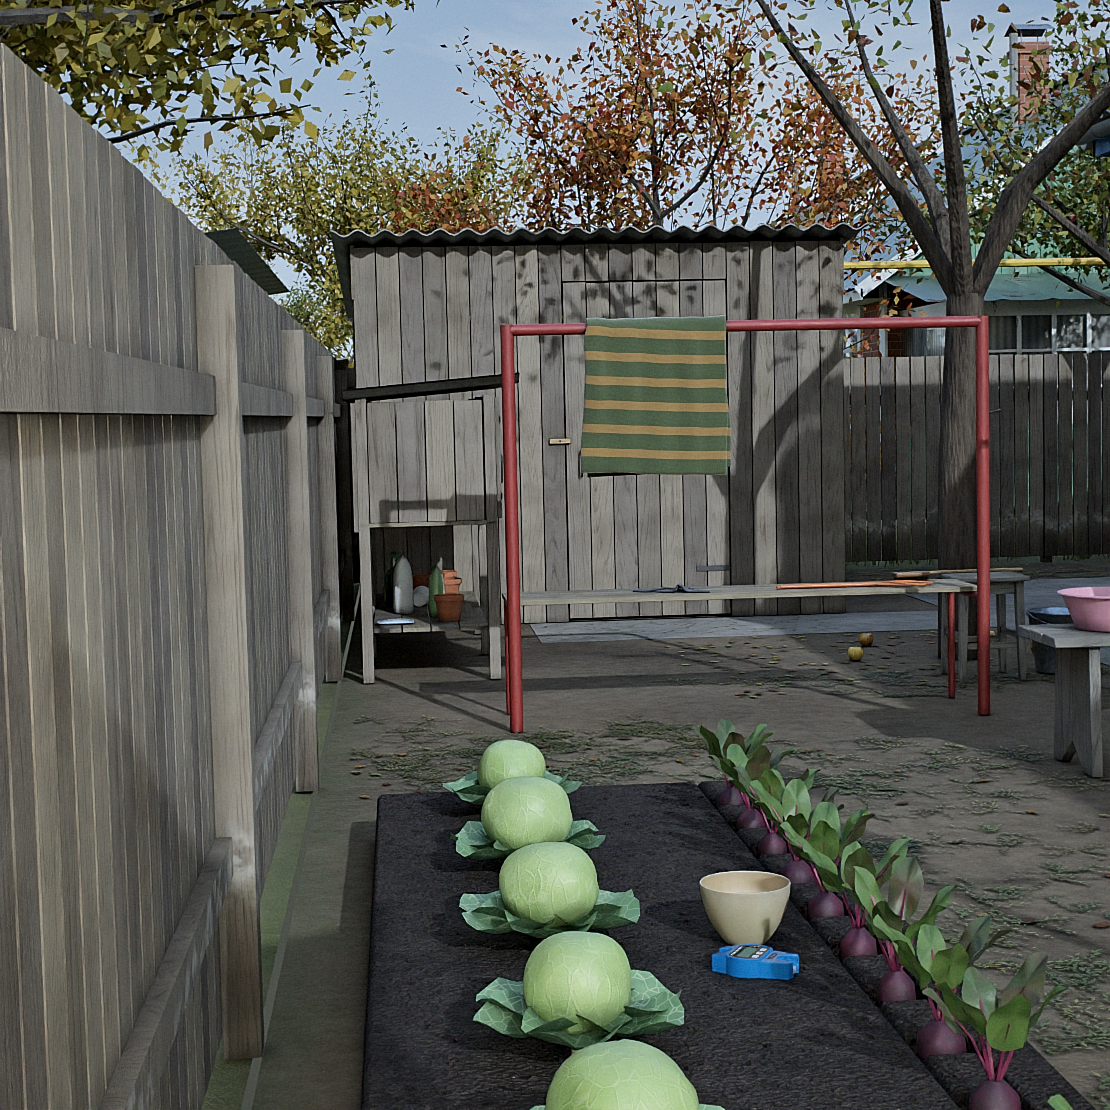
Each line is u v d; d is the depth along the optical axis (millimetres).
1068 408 13736
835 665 8595
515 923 3577
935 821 5326
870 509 13662
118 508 2365
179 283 3111
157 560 2728
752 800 4455
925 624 10089
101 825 2163
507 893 3647
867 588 7209
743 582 10672
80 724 2043
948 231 8742
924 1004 3285
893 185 8547
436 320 10412
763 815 4469
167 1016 2465
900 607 11006
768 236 10514
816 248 10569
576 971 3000
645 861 4376
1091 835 5111
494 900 3726
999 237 8446
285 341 5835
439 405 8259
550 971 3015
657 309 10514
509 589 6919
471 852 4249
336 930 4334
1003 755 6271
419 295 10394
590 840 4331
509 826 4218
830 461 10666
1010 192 8703
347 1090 3300
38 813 1798
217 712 3416
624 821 4809
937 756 6311
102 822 2171
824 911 3891
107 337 2316
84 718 2070
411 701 7800
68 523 2006
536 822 4215
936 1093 2859
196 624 3217
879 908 3289
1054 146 8268
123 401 2231
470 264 10405
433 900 4067
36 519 1830
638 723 7119
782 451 10638
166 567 2830
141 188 2672
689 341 6884
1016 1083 2893
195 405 3026
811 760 6291
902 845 3685
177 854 2861
